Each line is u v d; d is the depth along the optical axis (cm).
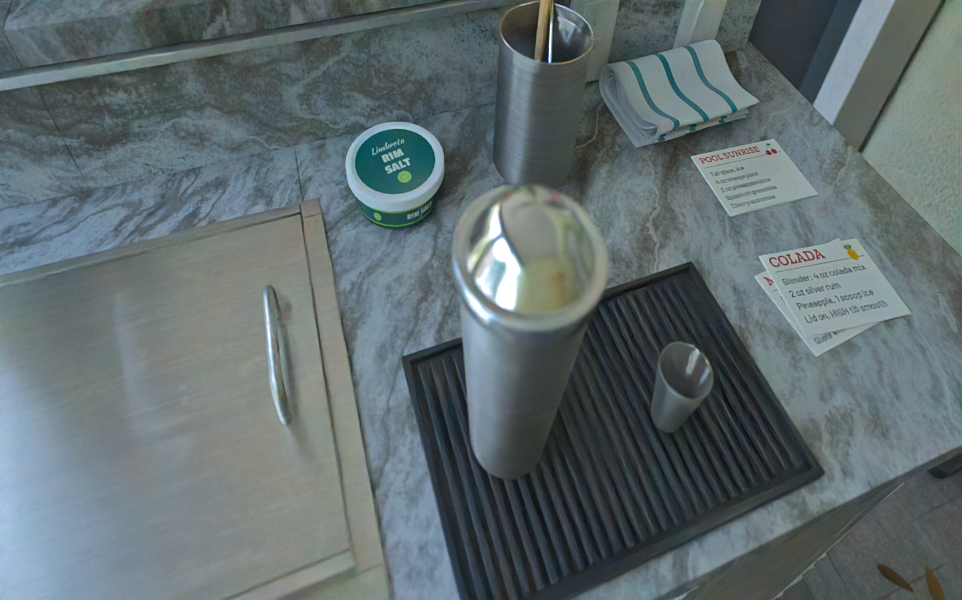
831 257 59.0
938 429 48.7
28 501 40.0
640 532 41.7
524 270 29.4
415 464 44.8
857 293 56.4
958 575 136.2
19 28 48.4
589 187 63.8
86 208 58.4
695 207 62.8
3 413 43.6
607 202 62.6
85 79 53.2
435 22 62.4
